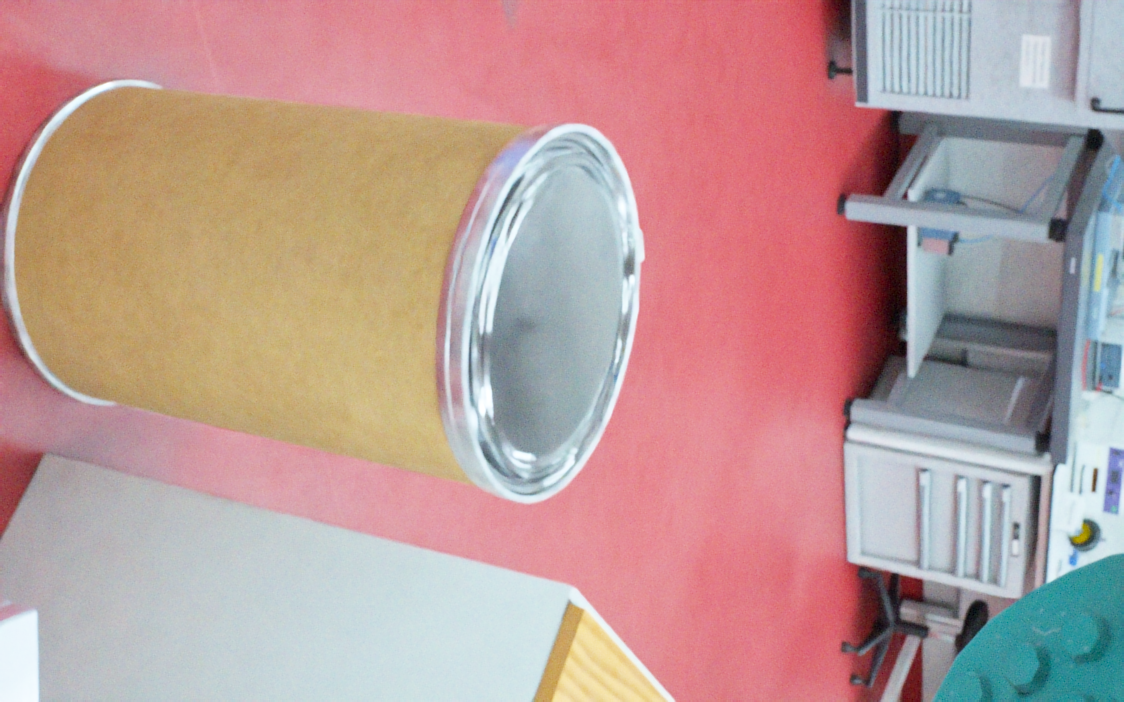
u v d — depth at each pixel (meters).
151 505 1.797
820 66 4.425
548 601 1.561
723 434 4.194
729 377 4.160
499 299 1.542
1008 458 5.063
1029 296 5.484
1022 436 4.998
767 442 4.565
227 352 1.656
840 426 5.287
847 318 5.137
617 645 1.639
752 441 4.434
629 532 3.692
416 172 1.572
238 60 2.106
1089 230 4.483
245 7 2.101
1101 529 5.427
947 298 5.651
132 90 1.863
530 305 1.606
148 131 1.747
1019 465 5.038
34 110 1.792
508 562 3.123
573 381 1.733
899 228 5.563
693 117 3.621
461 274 1.489
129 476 1.830
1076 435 4.947
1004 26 4.104
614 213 1.758
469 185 1.537
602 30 3.107
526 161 1.576
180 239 1.658
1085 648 0.087
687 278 3.758
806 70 4.317
